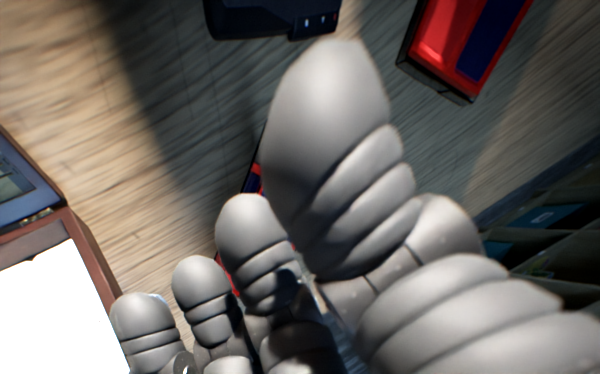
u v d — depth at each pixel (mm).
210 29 190
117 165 207
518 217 1731
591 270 1485
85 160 199
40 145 188
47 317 170
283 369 53
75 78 180
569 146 465
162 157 215
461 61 282
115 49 181
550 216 1636
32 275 189
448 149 349
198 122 213
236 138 230
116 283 171
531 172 462
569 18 328
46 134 187
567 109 410
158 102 198
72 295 174
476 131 354
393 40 250
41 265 191
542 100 377
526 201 1777
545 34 324
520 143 406
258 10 186
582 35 348
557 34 331
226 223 52
